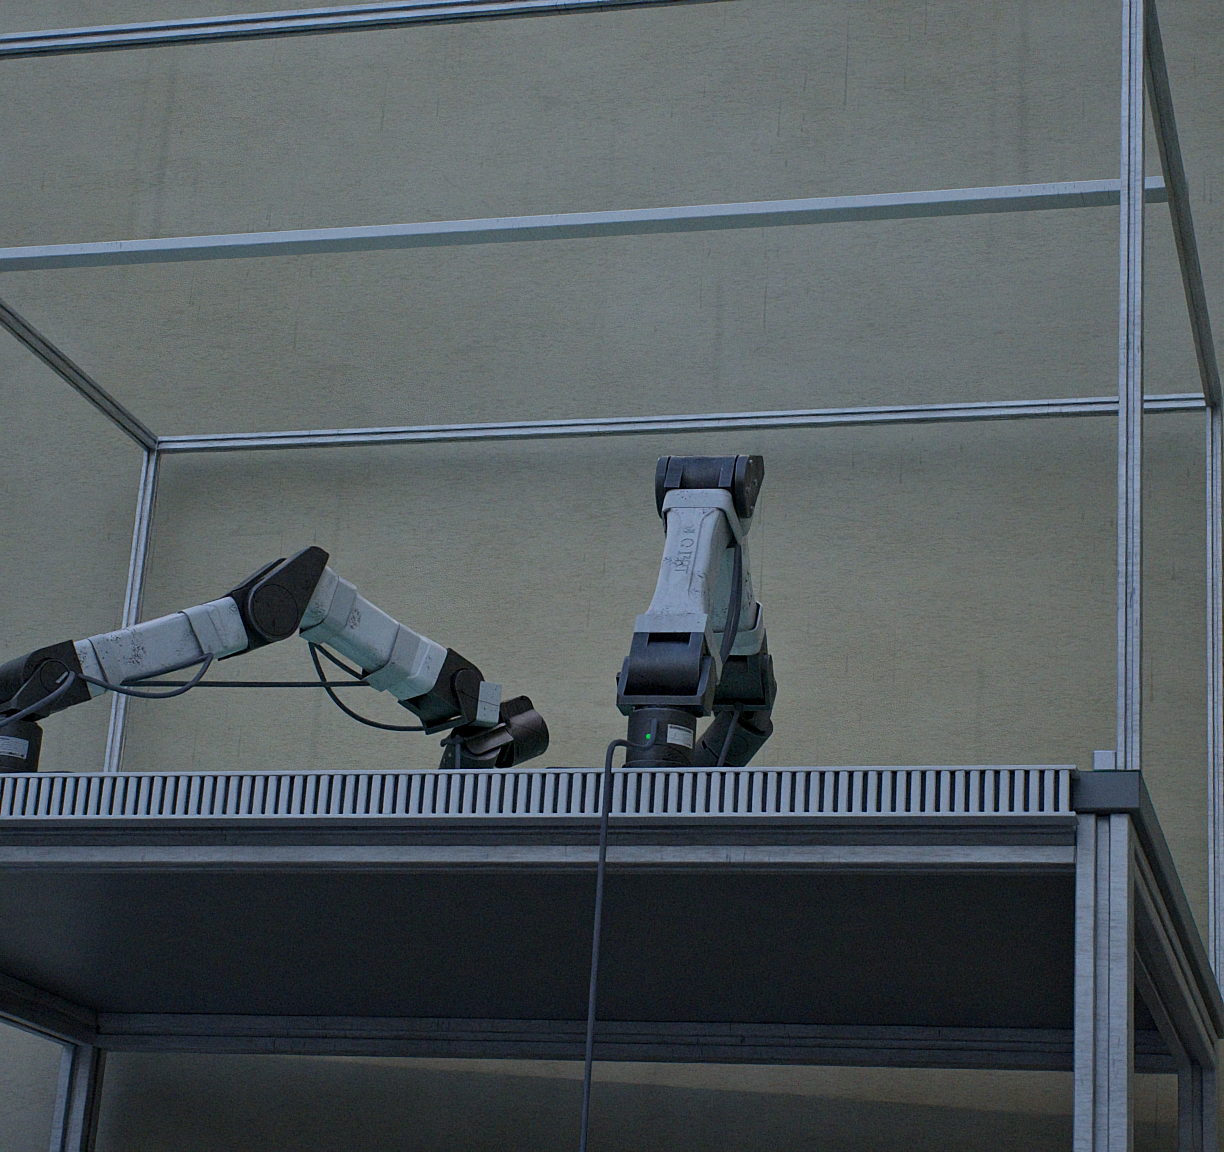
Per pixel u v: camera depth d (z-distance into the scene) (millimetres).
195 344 4103
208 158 4204
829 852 2394
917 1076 3512
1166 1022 3016
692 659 2529
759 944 2979
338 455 3989
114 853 2570
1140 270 2485
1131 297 2484
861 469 3798
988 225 3875
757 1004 3327
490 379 3973
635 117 4060
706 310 3931
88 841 2593
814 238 3929
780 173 3975
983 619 3689
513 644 3831
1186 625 3623
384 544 3926
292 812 2493
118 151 4245
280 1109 3688
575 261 4004
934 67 3975
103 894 2938
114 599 3995
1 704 2681
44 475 4088
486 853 2475
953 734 3647
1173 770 3565
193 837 2566
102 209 4218
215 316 4111
